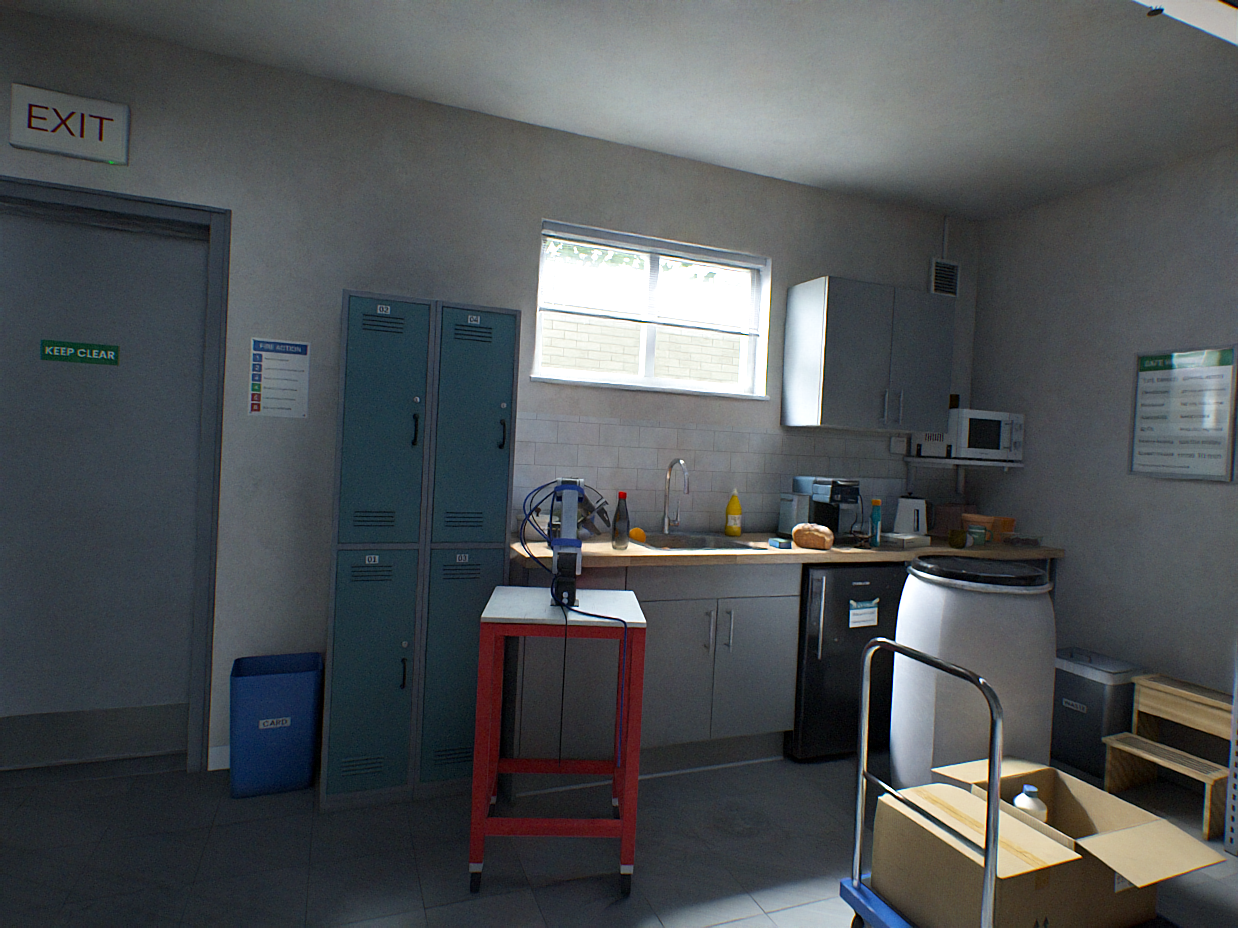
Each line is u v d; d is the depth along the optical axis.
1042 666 2.244
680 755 2.826
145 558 2.699
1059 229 3.575
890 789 1.765
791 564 2.917
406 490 2.450
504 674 2.679
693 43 2.374
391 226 2.843
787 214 3.541
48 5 2.345
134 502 2.680
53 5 2.344
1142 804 2.766
